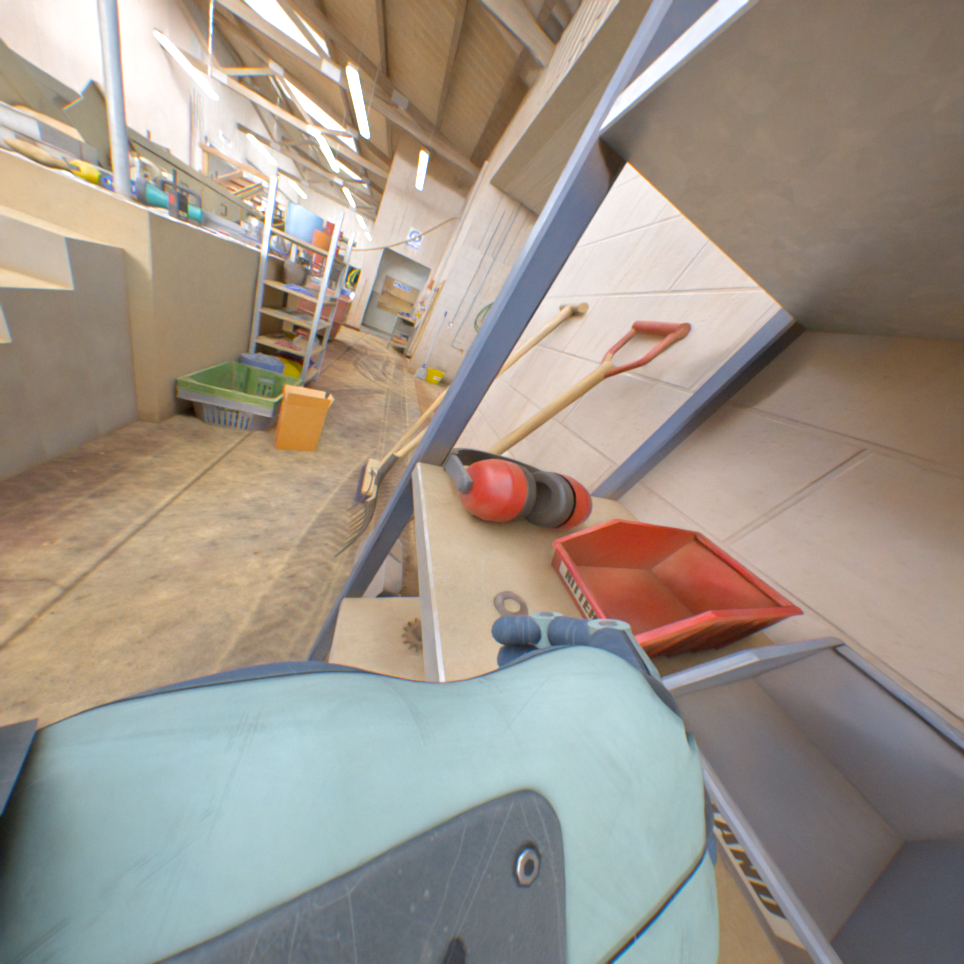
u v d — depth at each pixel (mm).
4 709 582
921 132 137
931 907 120
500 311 279
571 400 631
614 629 89
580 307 837
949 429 269
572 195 233
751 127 165
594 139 216
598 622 98
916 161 148
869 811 177
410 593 1166
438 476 358
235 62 7039
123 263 1096
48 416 1032
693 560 307
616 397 640
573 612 238
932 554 256
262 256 1843
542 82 2734
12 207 965
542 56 2735
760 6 119
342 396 2850
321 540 1235
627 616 253
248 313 1989
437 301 4537
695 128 178
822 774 188
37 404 983
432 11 3204
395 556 882
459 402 332
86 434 1206
